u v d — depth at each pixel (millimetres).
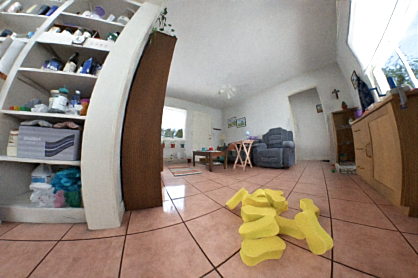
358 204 291
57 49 284
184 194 923
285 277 146
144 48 732
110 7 472
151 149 688
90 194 312
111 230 316
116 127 452
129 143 603
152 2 548
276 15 830
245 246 277
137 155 625
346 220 245
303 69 1736
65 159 300
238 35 1277
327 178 844
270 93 2777
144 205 592
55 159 265
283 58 1593
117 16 589
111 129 420
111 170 401
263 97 2999
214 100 3872
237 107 4010
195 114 4044
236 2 766
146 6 528
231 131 4247
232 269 215
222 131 4754
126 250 242
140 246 282
